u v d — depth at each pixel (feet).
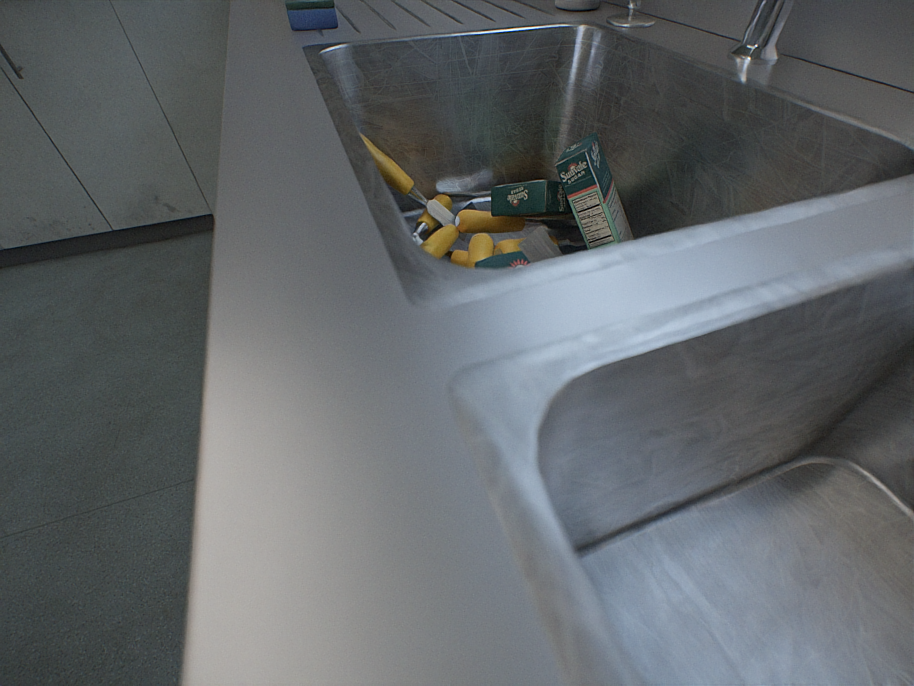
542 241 1.330
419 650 0.351
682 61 1.567
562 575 0.386
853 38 1.396
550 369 0.554
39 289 5.281
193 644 0.355
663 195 1.788
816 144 1.222
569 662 0.344
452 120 2.093
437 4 2.363
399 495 0.442
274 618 0.367
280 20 2.093
